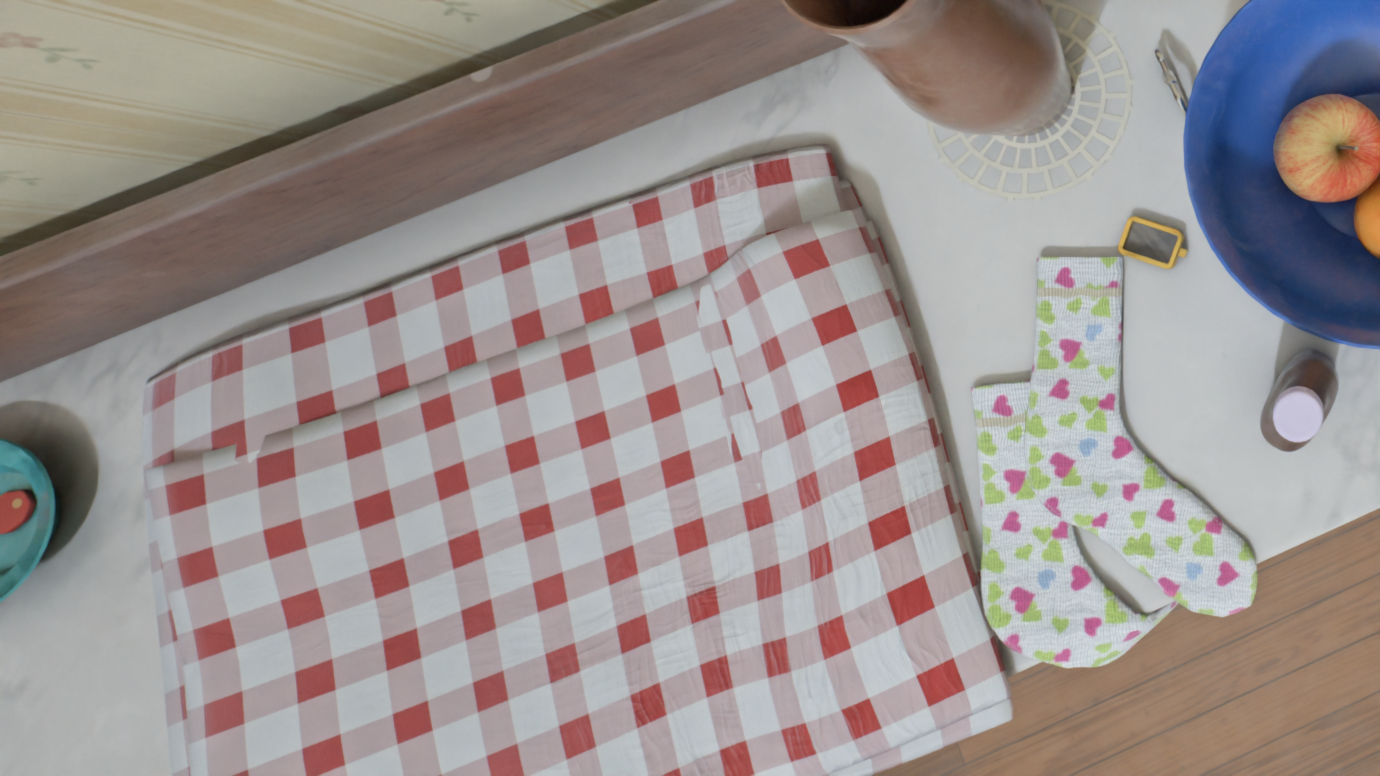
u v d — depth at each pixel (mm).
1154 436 543
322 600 508
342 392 534
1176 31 587
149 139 464
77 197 483
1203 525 528
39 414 544
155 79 428
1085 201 568
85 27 385
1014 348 552
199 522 504
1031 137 574
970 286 558
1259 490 538
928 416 530
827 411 511
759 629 507
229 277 540
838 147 573
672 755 502
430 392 534
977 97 446
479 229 564
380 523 519
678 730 504
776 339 516
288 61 453
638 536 521
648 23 482
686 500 525
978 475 539
